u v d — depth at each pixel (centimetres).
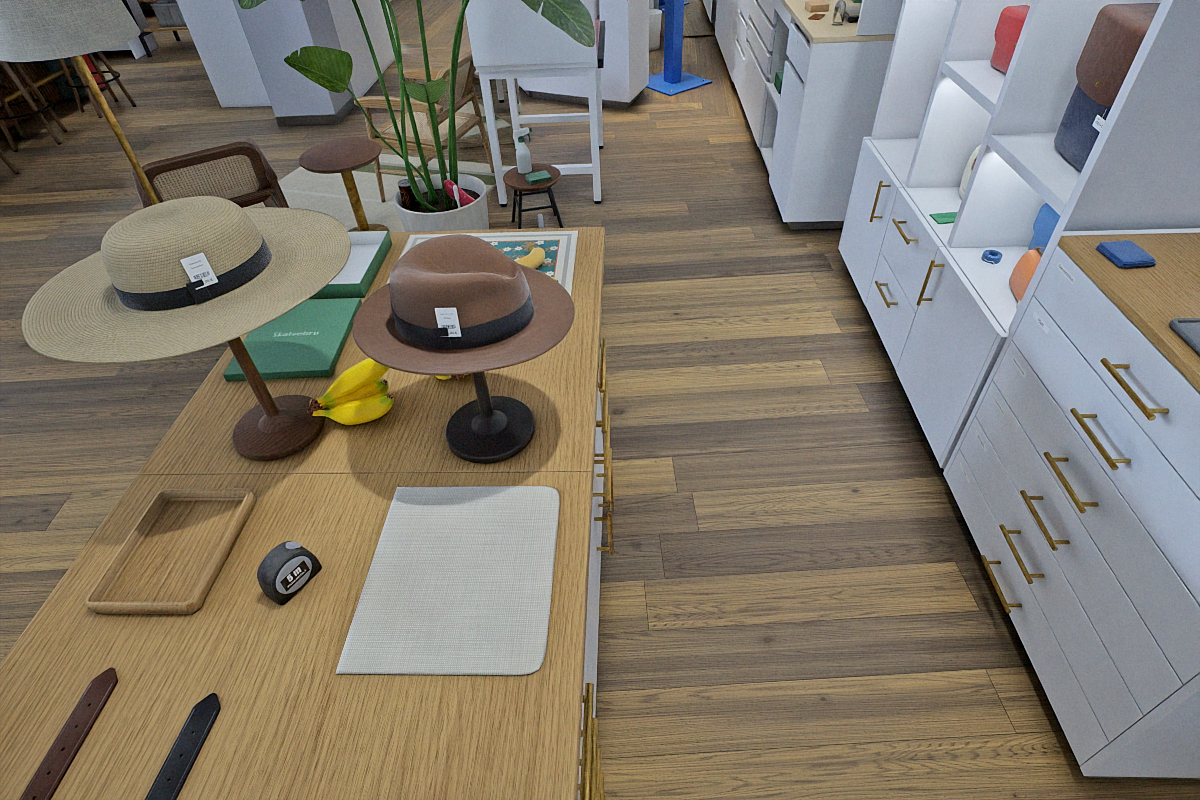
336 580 90.9
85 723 77.5
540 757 73.0
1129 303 129.8
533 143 441.6
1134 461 128.7
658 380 258.3
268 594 87.3
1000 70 200.4
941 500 209.8
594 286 142.7
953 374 201.2
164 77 591.0
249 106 521.7
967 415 194.5
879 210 259.8
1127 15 147.4
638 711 165.5
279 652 83.5
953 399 201.4
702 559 197.4
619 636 180.4
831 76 286.0
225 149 263.3
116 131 199.0
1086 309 141.8
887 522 204.4
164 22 636.7
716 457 227.3
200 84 570.9
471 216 290.4
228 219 87.2
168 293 84.8
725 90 503.2
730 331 279.7
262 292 89.0
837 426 235.8
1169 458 120.3
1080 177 147.6
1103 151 141.1
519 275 89.1
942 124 224.4
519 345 89.5
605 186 388.5
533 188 323.1
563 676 79.7
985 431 183.2
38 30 167.0
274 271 93.1
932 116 222.7
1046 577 156.8
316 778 72.4
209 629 86.2
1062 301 149.7
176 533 97.2
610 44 451.8
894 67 254.8
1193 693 115.7
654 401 249.5
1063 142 169.6
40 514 221.1
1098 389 138.5
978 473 187.3
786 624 181.0
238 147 265.5
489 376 121.8
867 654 173.8
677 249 331.6
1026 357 163.7
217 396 120.9
